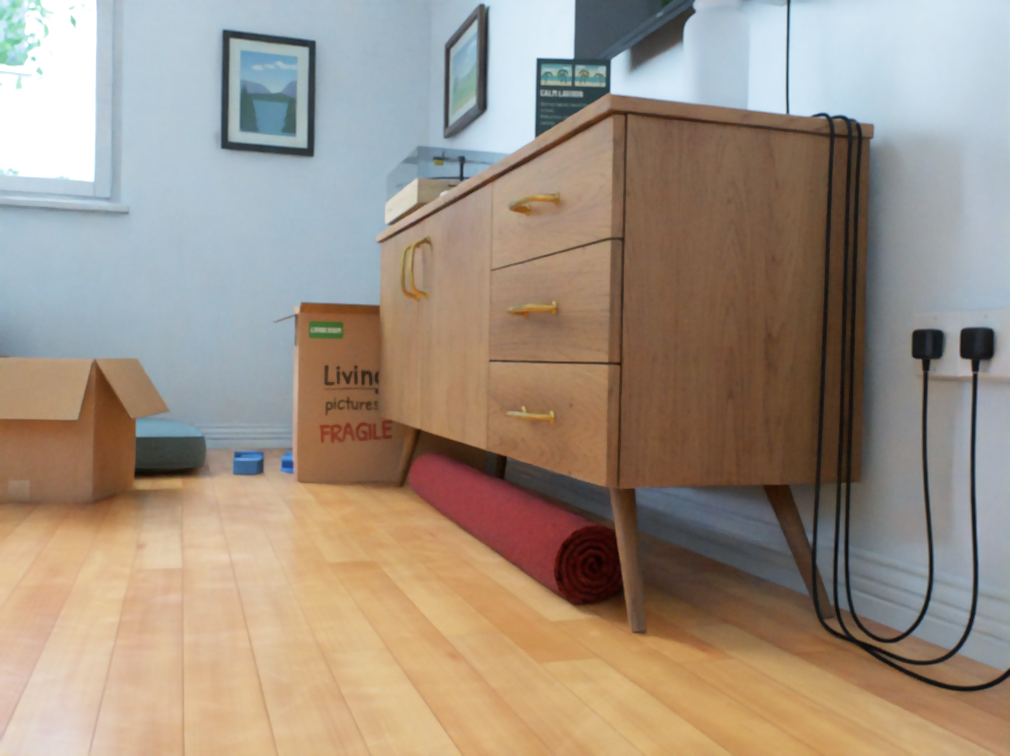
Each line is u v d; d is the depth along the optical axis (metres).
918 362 1.311
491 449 1.764
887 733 0.977
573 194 1.409
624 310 1.292
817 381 1.390
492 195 1.782
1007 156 1.212
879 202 1.434
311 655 1.195
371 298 4.016
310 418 2.849
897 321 1.395
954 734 0.978
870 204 1.453
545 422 1.505
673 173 1.310
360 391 2.889
